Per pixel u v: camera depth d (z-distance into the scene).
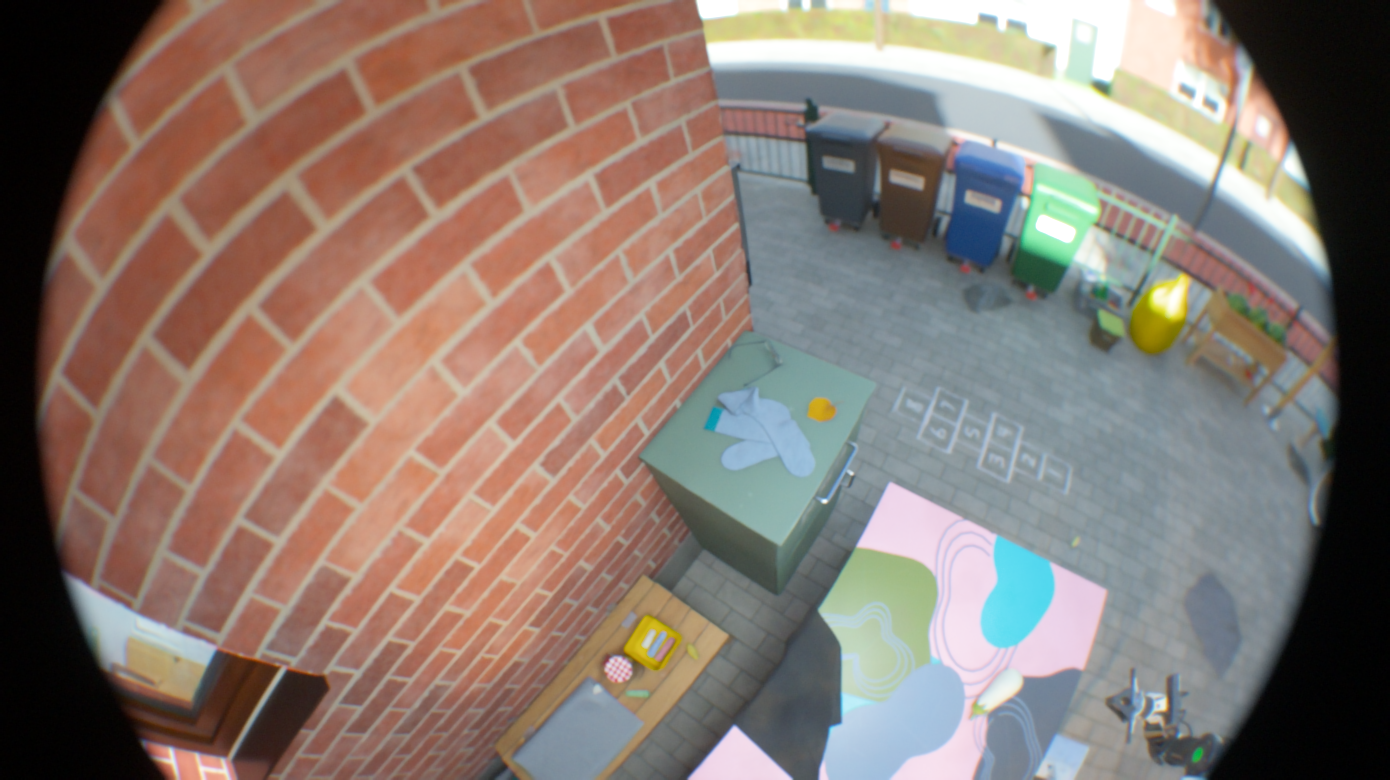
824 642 0.910
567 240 0.630
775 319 2.633
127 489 0.166
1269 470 0.848
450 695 0.784
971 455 1.792
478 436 0.640
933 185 2.244
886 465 1.887
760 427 1.033
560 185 0.569
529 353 0.663
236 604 0.315
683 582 1.762
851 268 2.798
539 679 1.124
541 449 0.773
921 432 1.942
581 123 0.545
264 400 0.330
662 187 0.740
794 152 4.209
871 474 1.879
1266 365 0.915
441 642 0.712
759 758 0.758
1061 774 0.546
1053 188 1.650
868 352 2.321
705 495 0.956
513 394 0.668
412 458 0.544
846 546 1.701
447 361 0.542
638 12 0.501
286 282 0.316
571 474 0.874
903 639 0.865
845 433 0.973
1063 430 1.700
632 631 1.263
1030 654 0.716
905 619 0.896
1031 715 0.610
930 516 1.047
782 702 0.840
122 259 0.128
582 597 1.135
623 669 1.061
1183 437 1.353
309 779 0.414
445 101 0.375
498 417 0.661
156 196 0.143
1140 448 1.457
